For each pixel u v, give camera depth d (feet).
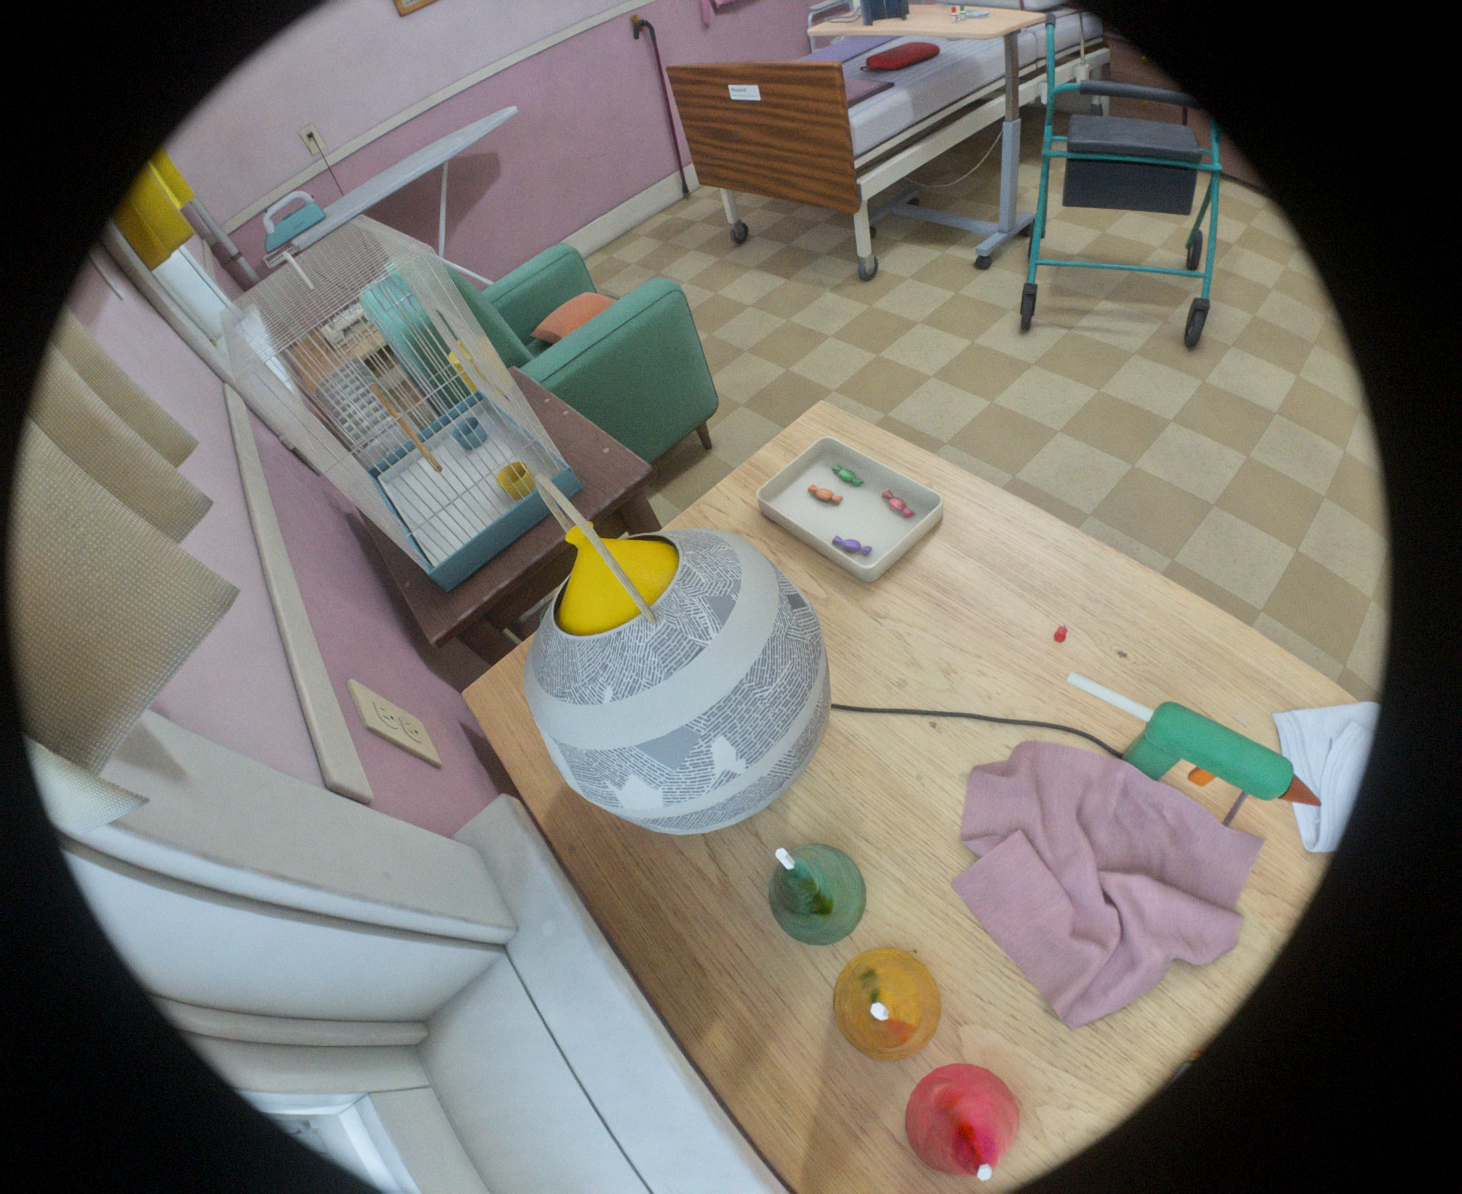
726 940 1.746
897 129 6.492
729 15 9.525
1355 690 3.470
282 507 2.562
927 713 1.958
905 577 2.287
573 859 2.016
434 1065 1.302
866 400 6.465
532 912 1.469
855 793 1.891
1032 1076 1.334
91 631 0.485
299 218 6.922
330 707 1.549
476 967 1.376
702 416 6.129
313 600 2.106
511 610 3.120
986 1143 0.979
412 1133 1.087
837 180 6.561
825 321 7.498
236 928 0.824
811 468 2.729
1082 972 1.392
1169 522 4.666
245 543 1.887
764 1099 1.477
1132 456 5.126
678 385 5.710
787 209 9.633
